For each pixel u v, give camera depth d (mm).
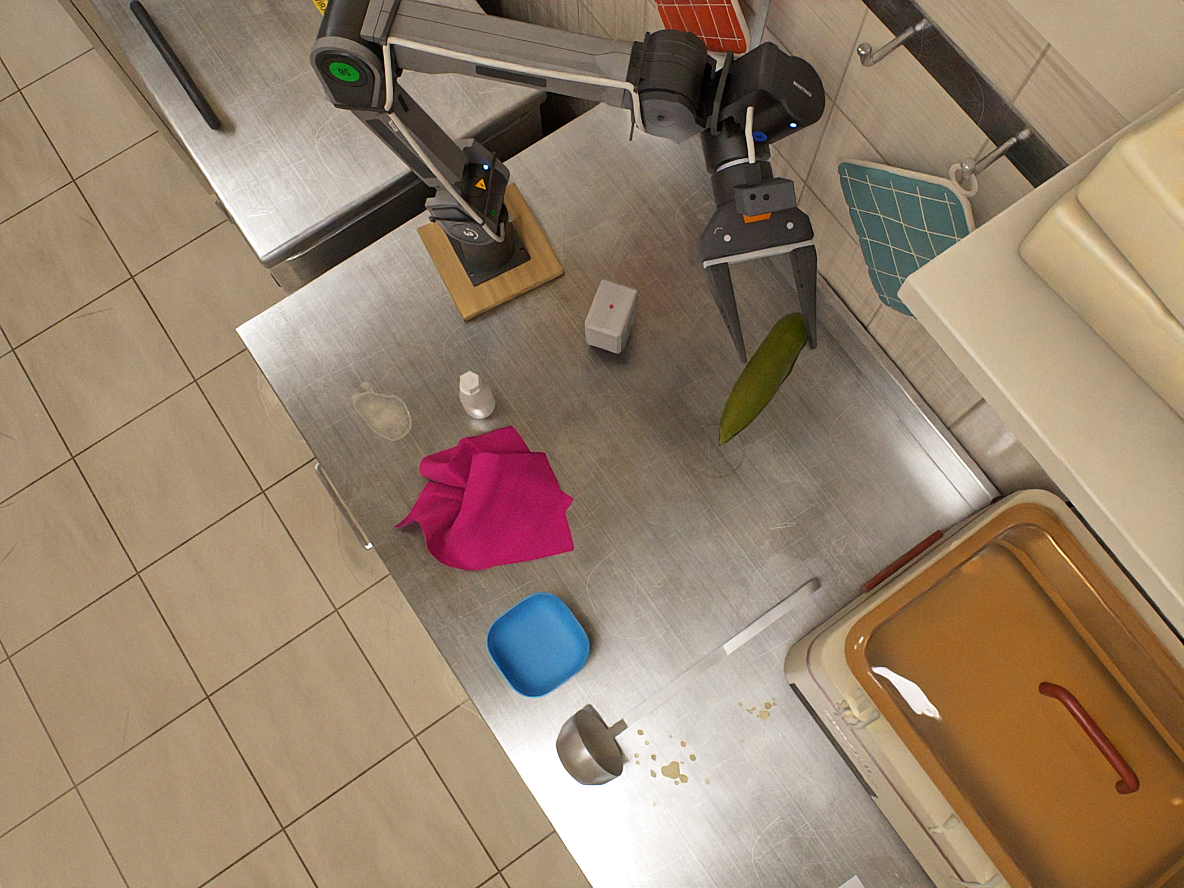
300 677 1969
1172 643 894
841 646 897
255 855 1880
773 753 1085
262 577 2024
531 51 829
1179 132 382
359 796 1907
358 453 1182
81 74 2355
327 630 1994
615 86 814
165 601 2013
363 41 828
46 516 2063
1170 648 893
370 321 1227
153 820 1898
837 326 1184
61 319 2183
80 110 2328
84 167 2286
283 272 1310
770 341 892
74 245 2232
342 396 1201
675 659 1113
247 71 1314
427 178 1042
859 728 883
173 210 2253
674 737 1090
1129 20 596
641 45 831
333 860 1876
